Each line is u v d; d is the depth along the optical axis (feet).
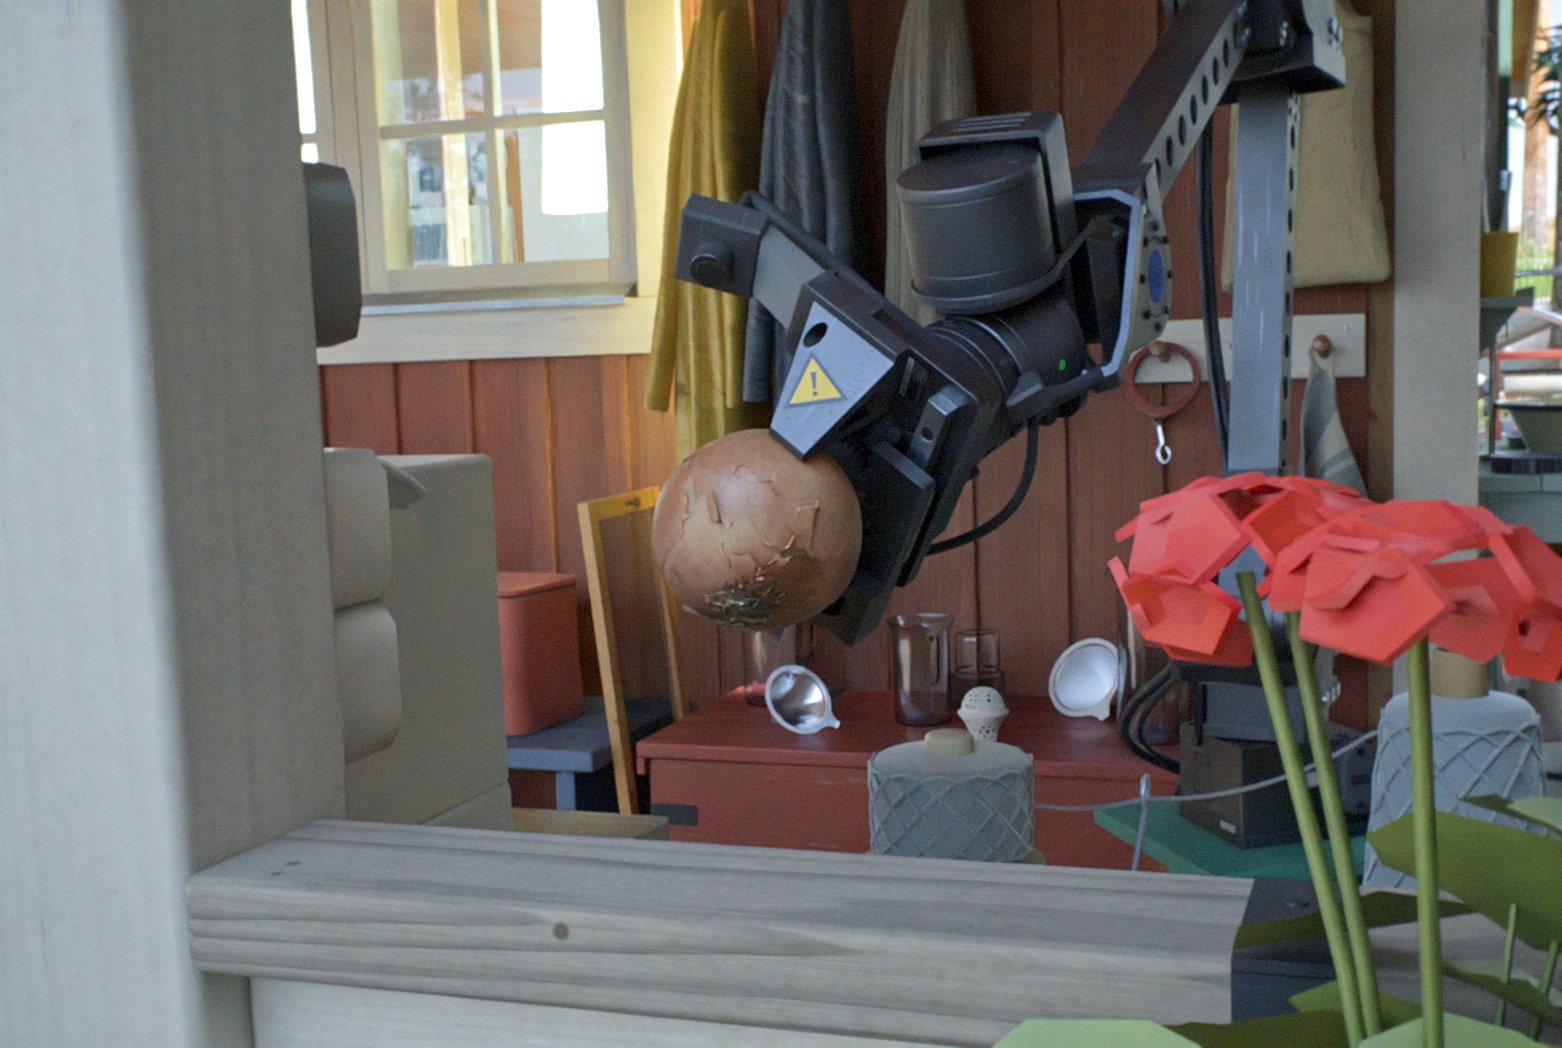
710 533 2.001
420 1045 1.760
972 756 2.849
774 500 1.993
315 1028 1.799
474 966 1.619
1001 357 2.284
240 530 1.808
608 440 9.769
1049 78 8.745
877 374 2.026
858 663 9.496
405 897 1.641
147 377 1.679
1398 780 2.497
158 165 1.688
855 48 9.044
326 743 1.952
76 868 1.770
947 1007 1.473
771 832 8.185
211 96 1.761
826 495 2.024
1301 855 3.746
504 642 8.914
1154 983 1.413
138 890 1.747
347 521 2.058
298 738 1.903
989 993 1.459
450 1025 1.745
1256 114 3.788
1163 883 1.588
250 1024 1.828
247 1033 1.824
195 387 1.740
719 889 1.617
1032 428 2.315
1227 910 1.509
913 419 2.172
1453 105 8.108
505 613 8.889
